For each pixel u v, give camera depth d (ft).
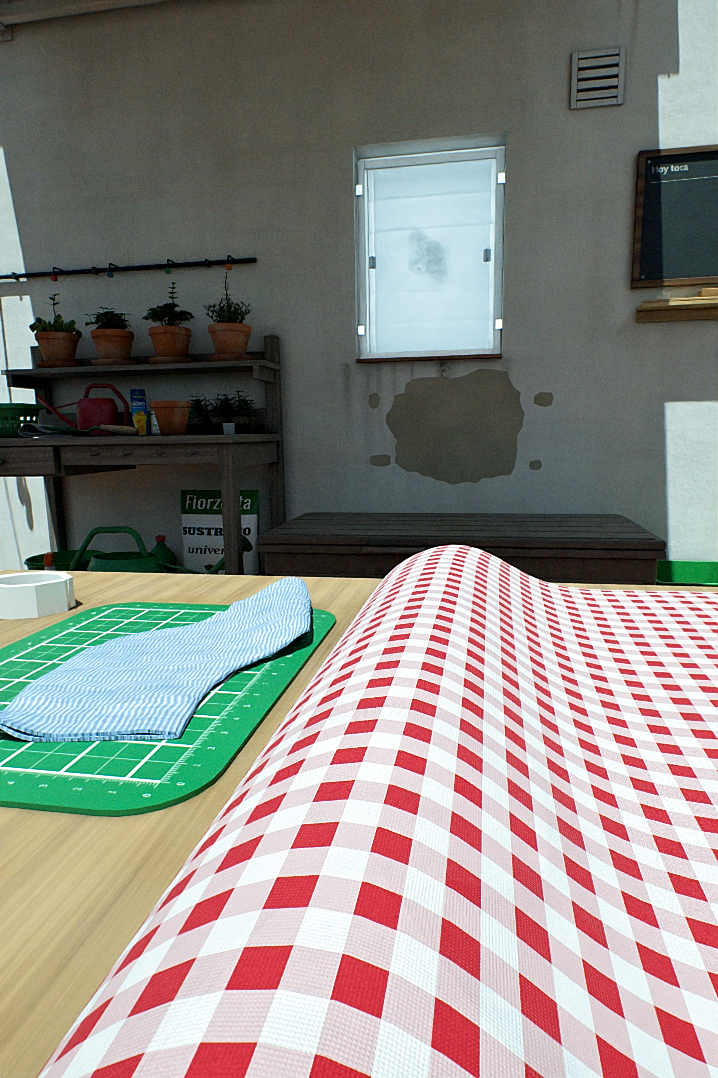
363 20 6.750
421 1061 0.254
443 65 6.689
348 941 0.297
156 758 0.769
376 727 0.513
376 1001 0.271
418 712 0.546
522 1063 0.281
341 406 7.489
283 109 7.042
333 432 7.558
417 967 0.295
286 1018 0.257
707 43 6.247
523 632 0.984
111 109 7.373
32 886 0.564
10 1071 0.399
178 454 6.209
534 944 0.357
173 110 7.252
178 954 0.316
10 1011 0.441
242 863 0.375
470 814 0.434
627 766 0.666
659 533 7.103
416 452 7.423
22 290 7.945
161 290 7.633
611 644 1.074
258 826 0.415
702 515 6.992
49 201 7.690
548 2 6.425
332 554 5.899
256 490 7.474
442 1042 0.266
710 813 0.596
